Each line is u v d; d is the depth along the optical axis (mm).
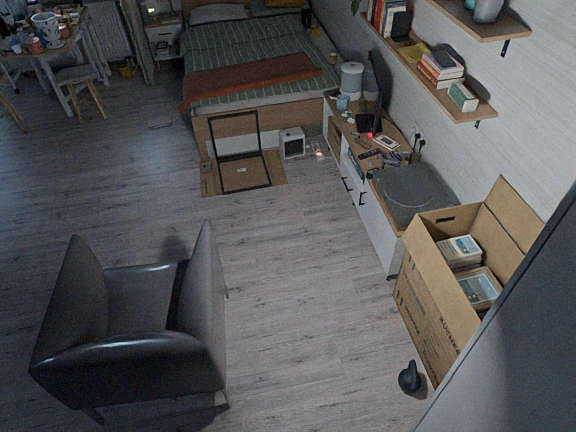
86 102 4221
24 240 2904
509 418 982
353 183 2743
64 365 1489
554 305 769
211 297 1693
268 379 2124
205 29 4006
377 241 2445
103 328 1779
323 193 3089
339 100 2877
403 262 2167
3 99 3633
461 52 1959
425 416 1539
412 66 2091
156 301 1914
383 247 2355
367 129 2745
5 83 4340
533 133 1584
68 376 1521
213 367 1613
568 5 1336
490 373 1033
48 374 1497
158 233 2887
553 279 761
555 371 797
